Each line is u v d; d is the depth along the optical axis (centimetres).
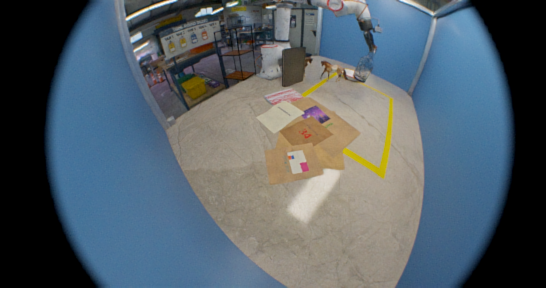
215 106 66.3
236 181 38.9
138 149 15.2
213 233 21.9
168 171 25.4
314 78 88.3
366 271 18.5
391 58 84.5
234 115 60.3
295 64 70.8
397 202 30.6
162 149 31.6
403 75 84.8
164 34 79.5
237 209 33.1
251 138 50.6
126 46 19.2
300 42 254.5
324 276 20.0
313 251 25.2
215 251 15.4
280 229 29.7
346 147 47.2
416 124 57.7
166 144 40.9
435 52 37.2
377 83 93.4
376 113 62.4
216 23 119.3
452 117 23.1
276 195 36.2
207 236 18.2
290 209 33.4
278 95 68.6
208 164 42.7
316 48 131.1
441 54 29.4
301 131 52.4
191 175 39.4
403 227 24.3
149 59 526.9
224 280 9.4
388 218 27.8
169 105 209.9
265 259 24.1
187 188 31.3
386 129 53.9
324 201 34.4
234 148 47.5
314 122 55.9
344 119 58.0
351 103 67.6
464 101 14.6
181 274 5.5
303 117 57.2
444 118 29.4
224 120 58.1
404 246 19.8
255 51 449.3
